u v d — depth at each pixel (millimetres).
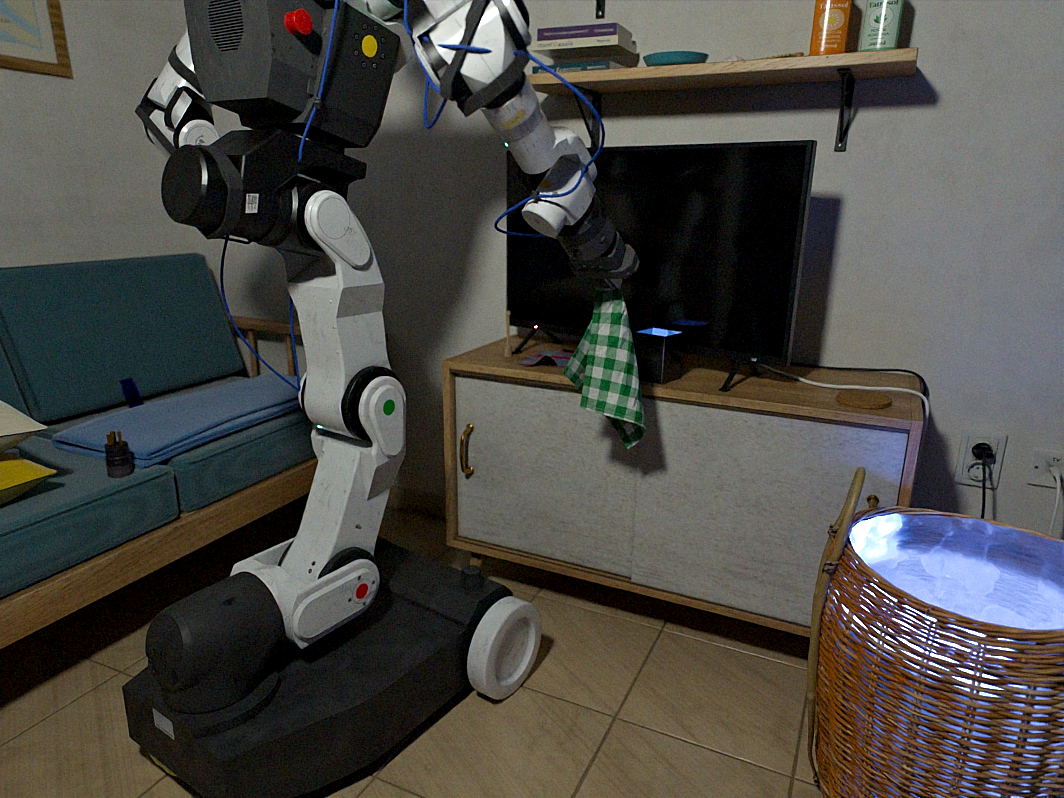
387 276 2181
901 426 1314
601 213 1134
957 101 1475
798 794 1285
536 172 1028
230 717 1178
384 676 1307
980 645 955
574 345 1893
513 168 1769
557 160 1094
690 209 1516
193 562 2037
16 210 1970
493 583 1533
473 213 2004
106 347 1996
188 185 1052
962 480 1632
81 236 2130
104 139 2154
